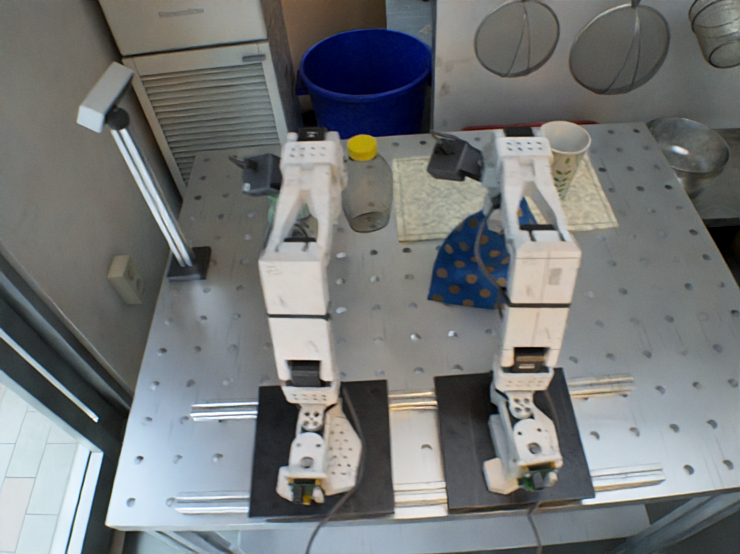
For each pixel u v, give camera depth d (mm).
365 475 574
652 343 677
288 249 449
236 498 576
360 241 822
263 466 587
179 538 682
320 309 466
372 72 1890
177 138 1562
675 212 816
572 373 660
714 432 596
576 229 803
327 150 517
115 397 1354
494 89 1324
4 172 930
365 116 1595
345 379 678
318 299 461
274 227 488
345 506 555
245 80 1421
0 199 917
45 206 1055
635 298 722
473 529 1020
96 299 1238
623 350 674
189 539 700
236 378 689
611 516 1012
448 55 1248
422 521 587
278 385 649
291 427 614
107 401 1373
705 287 724
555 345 487
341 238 828
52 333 1105
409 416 641
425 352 694
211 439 639
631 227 803
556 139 816
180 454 629
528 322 473
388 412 618
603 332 693
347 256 805
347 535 1030
